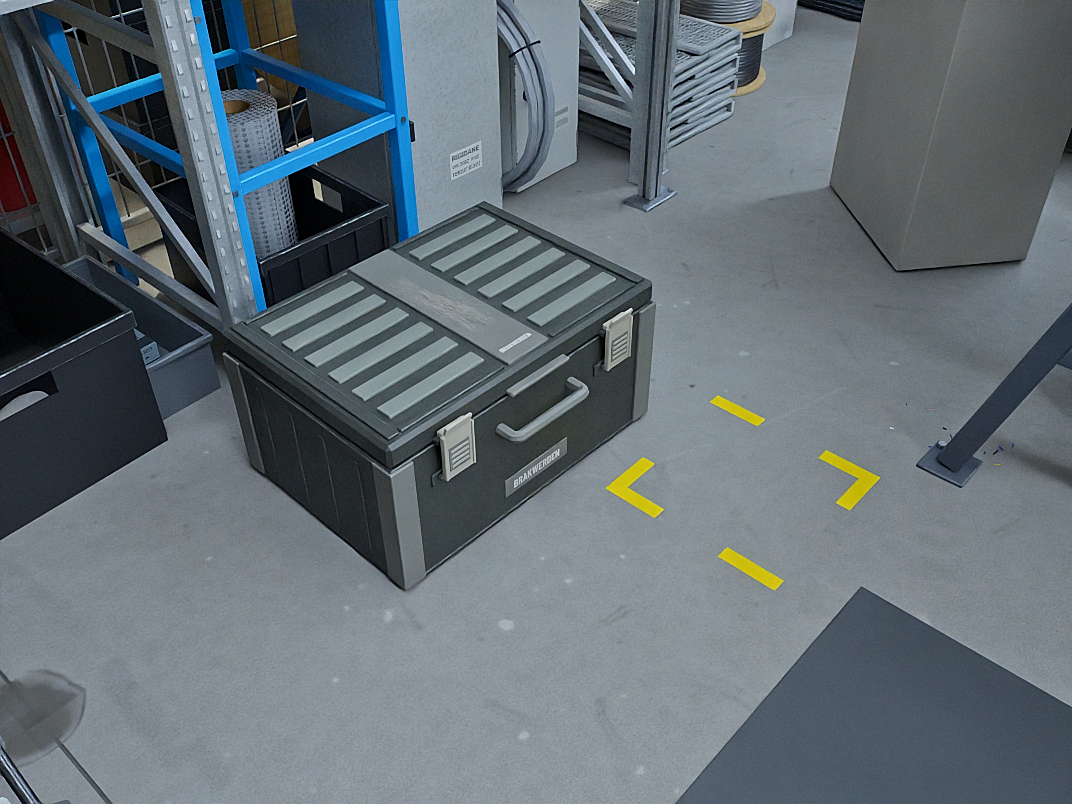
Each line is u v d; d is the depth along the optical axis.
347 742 1.324
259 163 1.959
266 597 1.508
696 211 2.370
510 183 2.374
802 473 1.699
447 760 1.303
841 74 2.971
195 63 1.458
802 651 1.426
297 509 1.645
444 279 1.637
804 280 2.144
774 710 1.350
